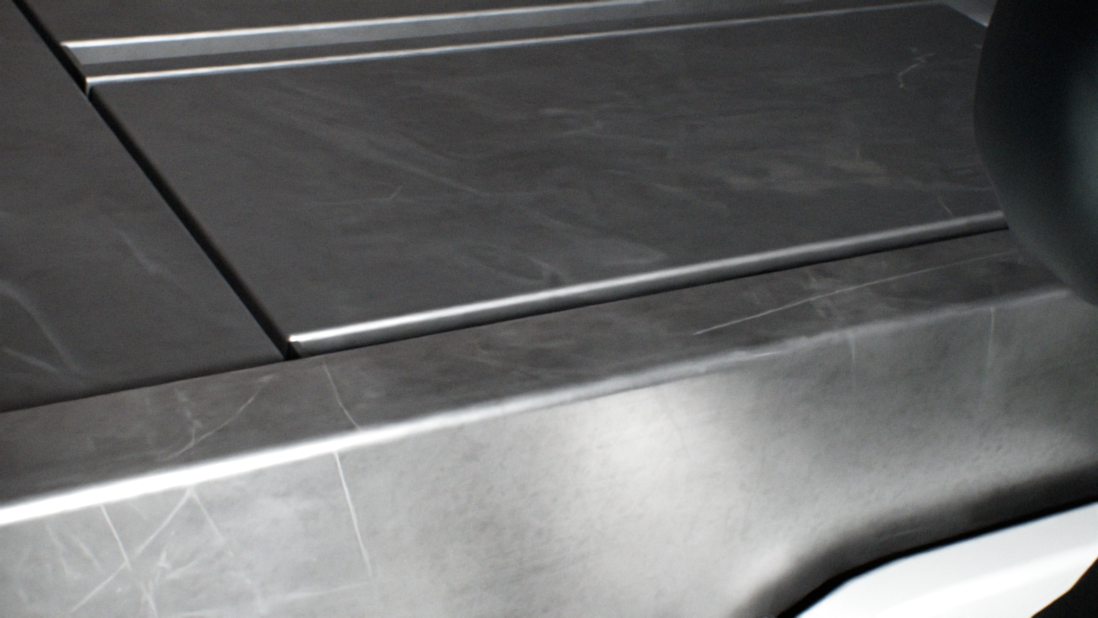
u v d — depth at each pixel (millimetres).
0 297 544
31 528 428
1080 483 671
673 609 580
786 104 766
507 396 495
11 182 609
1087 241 81
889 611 591
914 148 743
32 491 430
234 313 555
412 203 637
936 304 577
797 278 580
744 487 566
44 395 502
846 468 589
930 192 706
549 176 672
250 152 654
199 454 451
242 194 625
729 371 532
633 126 723
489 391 495
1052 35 80
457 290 586
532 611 543
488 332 523
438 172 662
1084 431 653
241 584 474
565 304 601
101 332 535
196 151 649
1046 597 630
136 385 513
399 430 476
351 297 573
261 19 768
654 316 545
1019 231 86
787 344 543
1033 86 81
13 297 545
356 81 724
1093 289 84
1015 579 616
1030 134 81
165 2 769
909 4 906
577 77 761
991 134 85
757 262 640
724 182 688
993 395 611
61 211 596
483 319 585
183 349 533
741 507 570
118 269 568
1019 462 642
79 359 521
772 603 607
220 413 468
